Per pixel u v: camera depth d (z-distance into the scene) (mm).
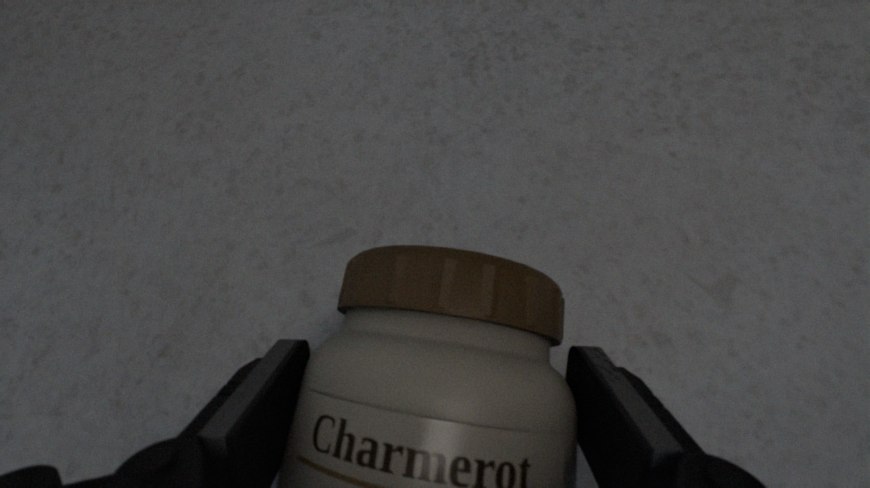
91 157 189
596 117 167
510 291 80
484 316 76
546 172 160
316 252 158
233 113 189
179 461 58
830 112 156
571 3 191
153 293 160
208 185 176
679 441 69
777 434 120
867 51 164
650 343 133
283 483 73
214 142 184
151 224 171
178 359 149
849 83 160
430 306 77
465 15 196
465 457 63
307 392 78
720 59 170
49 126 199
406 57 190
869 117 154
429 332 78
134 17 222
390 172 168
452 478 62
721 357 129
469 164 165
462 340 77
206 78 199
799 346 128
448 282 78
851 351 126
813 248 138
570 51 181
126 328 155
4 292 167
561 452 72
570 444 77
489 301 77
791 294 134
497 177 162
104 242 171
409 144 172
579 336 136
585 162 160
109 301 160
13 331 160
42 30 226
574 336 136
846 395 122
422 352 73
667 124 162
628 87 170
